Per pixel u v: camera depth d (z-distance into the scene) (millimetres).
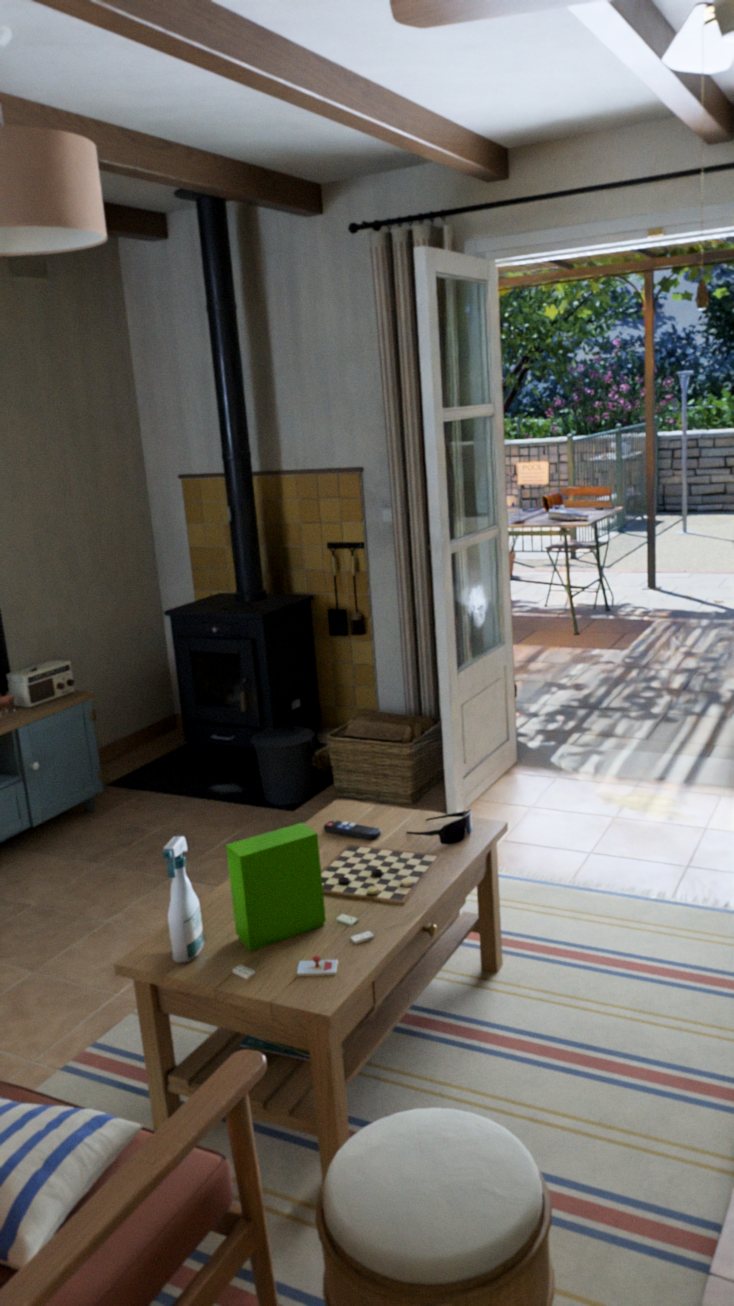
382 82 3032
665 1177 2133
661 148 3727
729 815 3870
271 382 4701
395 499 4348
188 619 4588
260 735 4306
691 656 6117
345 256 4389
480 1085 2459
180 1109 1554
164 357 4939
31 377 4472
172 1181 1633
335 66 2823
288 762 4226
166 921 3379
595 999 2768
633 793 4142
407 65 2894
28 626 4521
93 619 4876
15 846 4075
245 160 3854
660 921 3142
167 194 4344
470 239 4125
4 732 3860
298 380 4635
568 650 6467
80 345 4720
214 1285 1588
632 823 3863
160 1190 1615
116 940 3280
